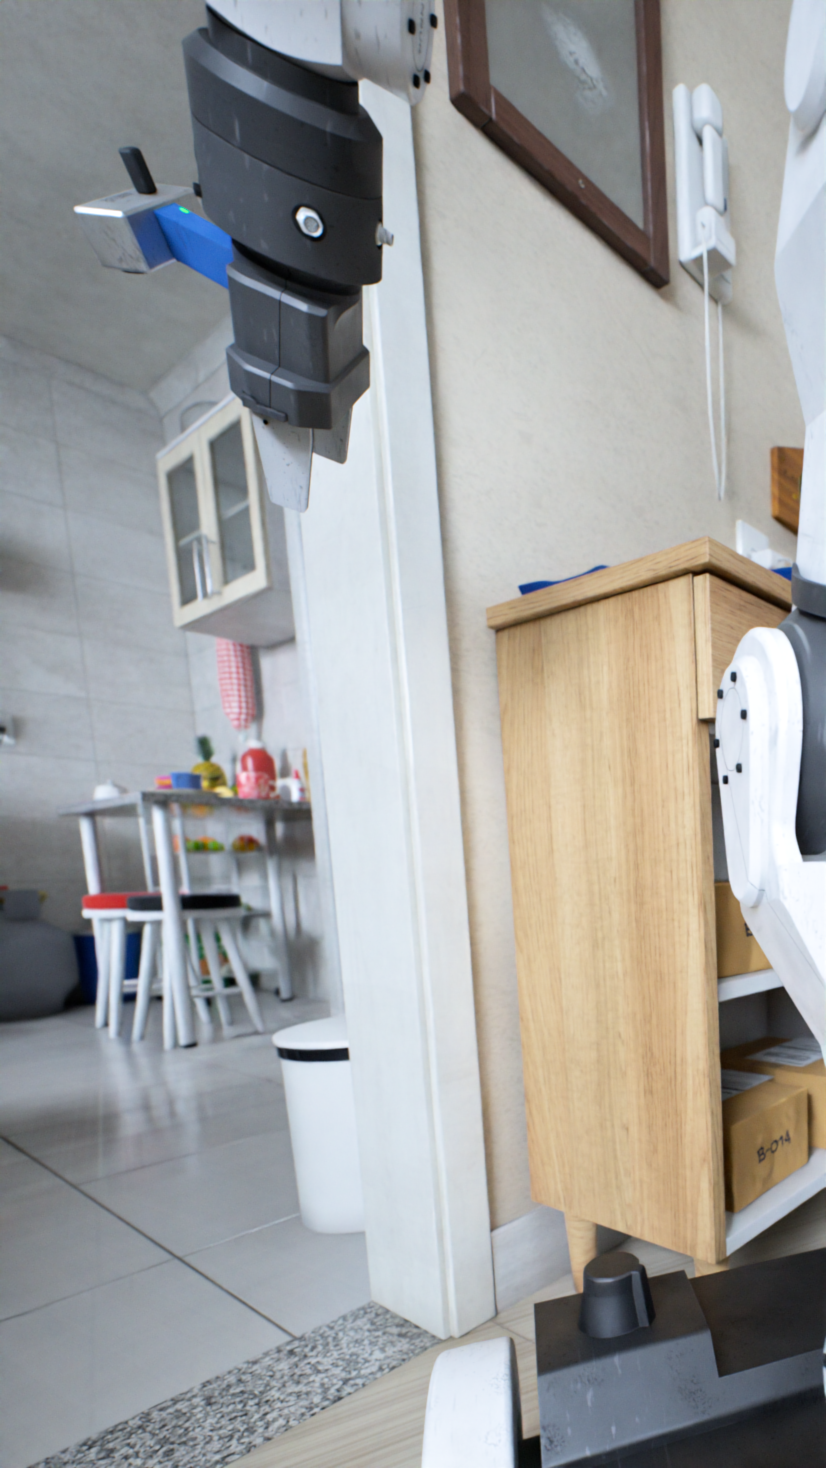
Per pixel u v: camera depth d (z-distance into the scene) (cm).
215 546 247.8
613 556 96.6
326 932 143.1
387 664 73.6
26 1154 139.3
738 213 114.3
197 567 249.7
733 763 42.5
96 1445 67.2
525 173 83.5
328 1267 97.1
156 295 264.8
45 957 274.9
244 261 43.1
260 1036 237.2
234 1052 216.5
